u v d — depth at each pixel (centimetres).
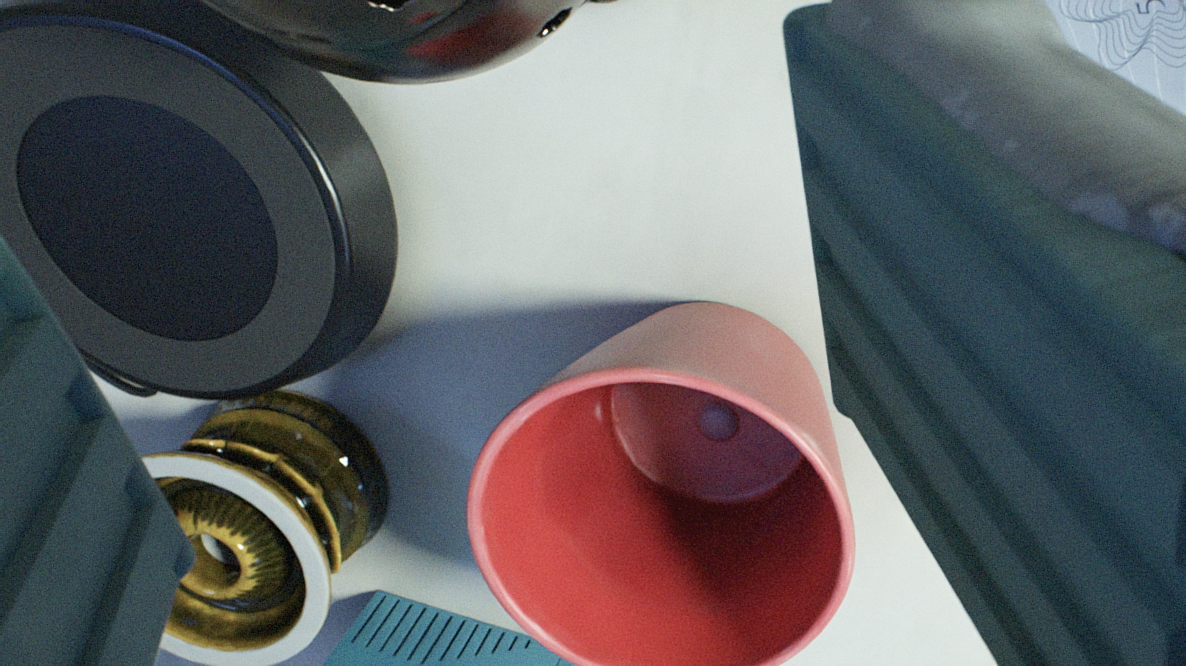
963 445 5.2
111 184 34.1
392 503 43.5
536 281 39.2
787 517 40.2
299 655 47.1
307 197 34.1
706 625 37.5
